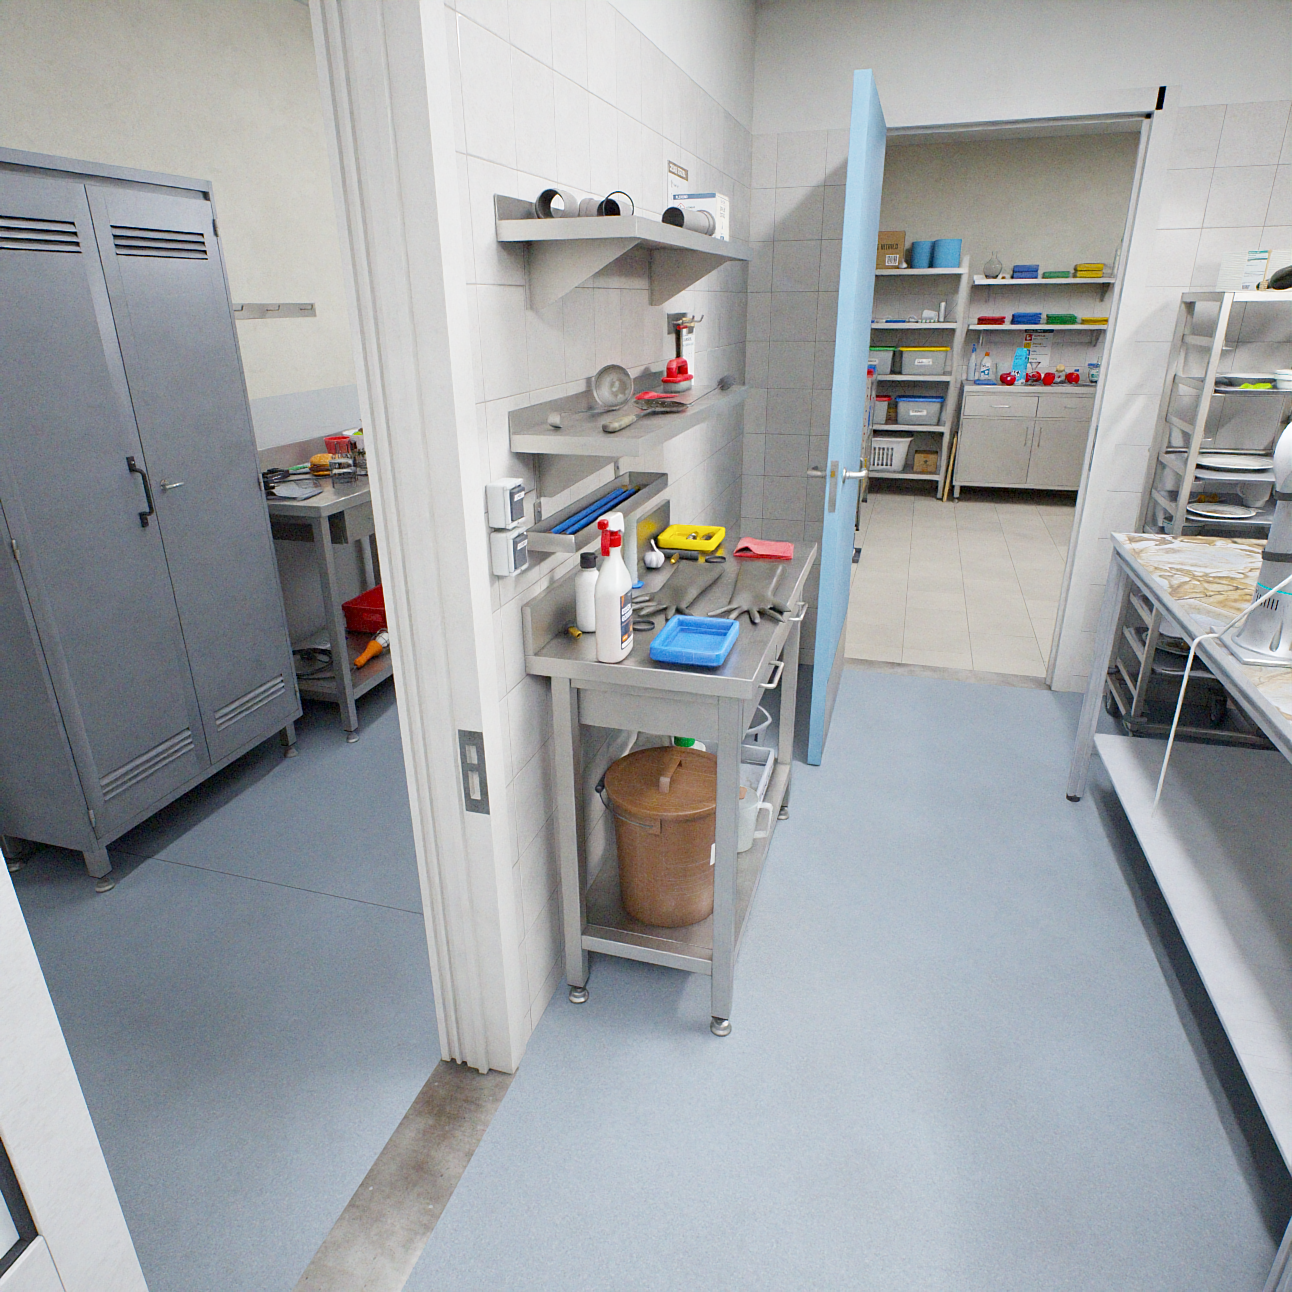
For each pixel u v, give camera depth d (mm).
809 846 2594
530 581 1687
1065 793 2856
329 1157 1664
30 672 2157
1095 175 6360
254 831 2699
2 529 2017
